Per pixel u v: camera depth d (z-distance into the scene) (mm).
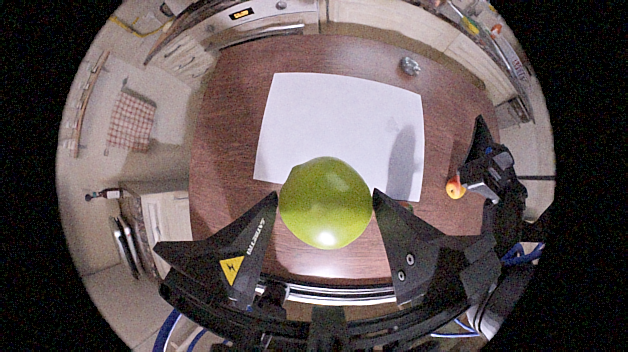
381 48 291
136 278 180
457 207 256
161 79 509
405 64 254
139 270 237
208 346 208
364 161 299
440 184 269
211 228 348
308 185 77
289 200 82
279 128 324
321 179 77
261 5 258
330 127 309
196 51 456
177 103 738
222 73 355
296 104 320
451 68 353
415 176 281
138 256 283
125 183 350
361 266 294
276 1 247
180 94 738
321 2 269
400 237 59
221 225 343
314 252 309
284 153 321
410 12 193
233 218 337
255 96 335
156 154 637
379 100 294
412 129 283
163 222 424
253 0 226
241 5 238
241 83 342
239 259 55
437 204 269
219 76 356
